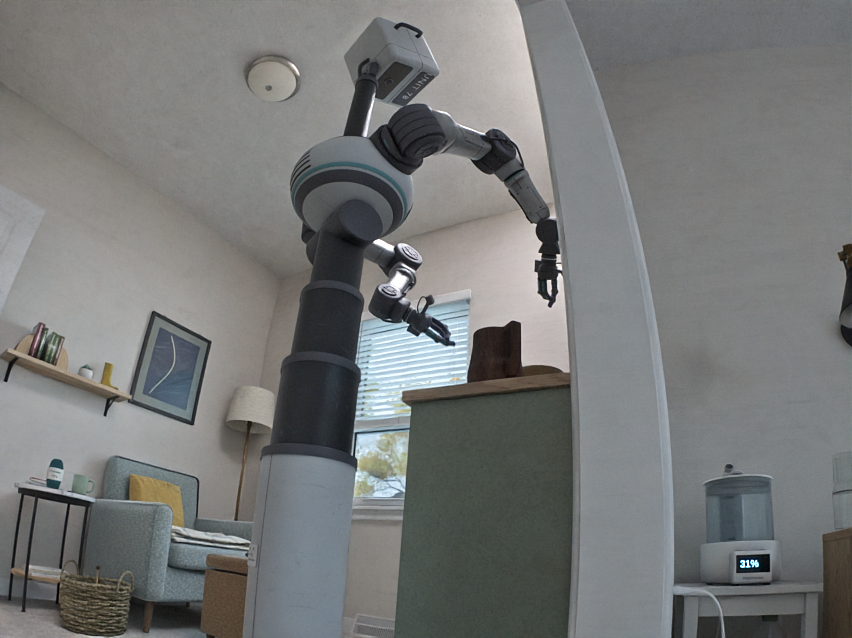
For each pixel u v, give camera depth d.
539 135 2.138
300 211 0.829
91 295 2.273
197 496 2.858
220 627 1.720
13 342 1.866
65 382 2.138
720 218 1.268
